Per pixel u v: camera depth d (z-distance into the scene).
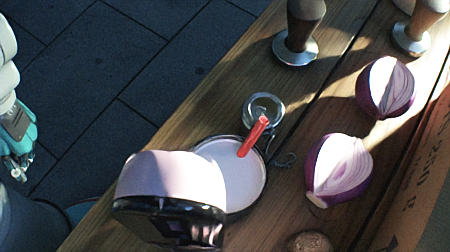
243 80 0.466
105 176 1.239
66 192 1.213
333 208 0.401
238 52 0.484
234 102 0.454
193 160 0.159
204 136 0.435
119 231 0.388
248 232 0.390
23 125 0.371
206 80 0.466
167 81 1.393
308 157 0.377
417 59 0.486
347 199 0.363
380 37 0.499
